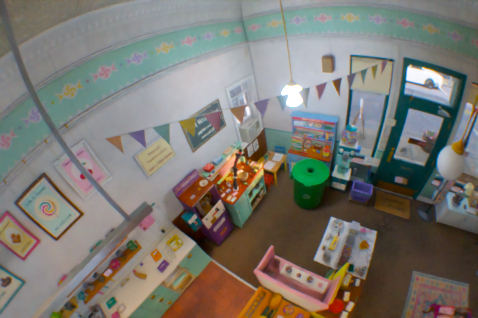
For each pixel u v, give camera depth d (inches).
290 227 123.30
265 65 124.28
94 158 61.90
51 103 43.43
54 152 48.41
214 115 58.65
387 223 97.52
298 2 77.66
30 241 40.33
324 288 45.95
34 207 42.82
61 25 28.77
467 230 50.28
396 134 89.91
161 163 90.47
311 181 111.02
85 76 51.02
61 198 52.62
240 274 104.82
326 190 139.29
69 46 39.96
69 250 56.40
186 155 103.29
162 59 74.84
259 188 141.12
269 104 146.67
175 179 100.88
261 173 133.66
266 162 157.12
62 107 47.36
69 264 56.00
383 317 52.34
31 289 36.11
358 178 131.55
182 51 81.68
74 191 57.40
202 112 104.20
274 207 141.38
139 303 69.15
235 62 115.15
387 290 64.04
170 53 76.94
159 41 70.28
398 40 55.96
